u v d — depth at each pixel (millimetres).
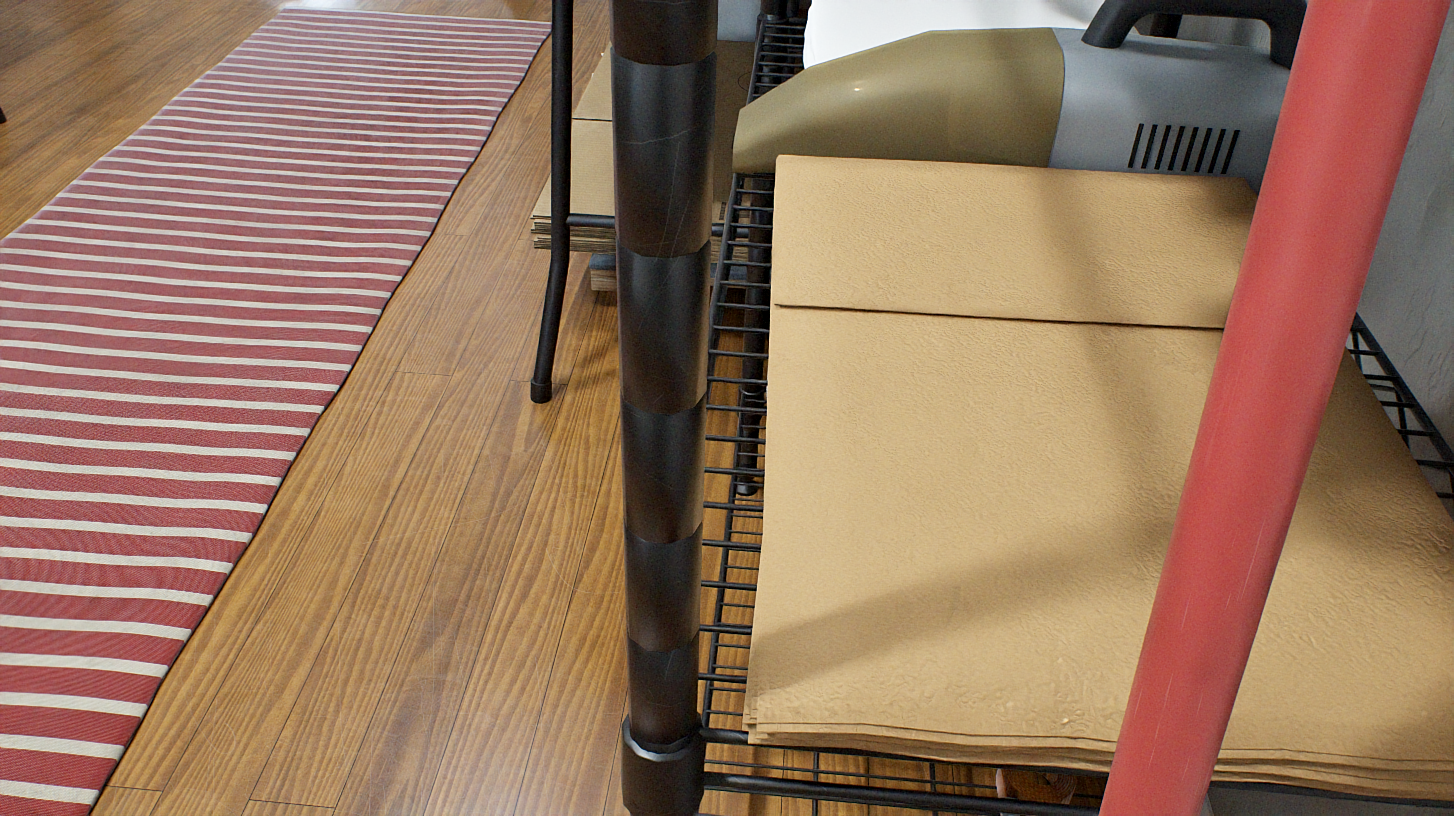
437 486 1420
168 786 1066
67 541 1313
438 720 1137
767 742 411
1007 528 478
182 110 2298
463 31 2735
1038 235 658
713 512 1399
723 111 1858
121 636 1199
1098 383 556
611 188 1646
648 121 266
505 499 1405
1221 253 649
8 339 1635
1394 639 438
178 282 1776
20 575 1268
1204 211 686
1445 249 664
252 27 2727
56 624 1213
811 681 415
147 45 2608
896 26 948
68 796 1044
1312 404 231
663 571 355
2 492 1376
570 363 1645
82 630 1207
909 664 422
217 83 2418
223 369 1595
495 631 1233
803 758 1116
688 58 258
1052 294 610
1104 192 700
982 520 481
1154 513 487
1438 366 662
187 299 1737
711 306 658
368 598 1265
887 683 415
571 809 1062
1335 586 458
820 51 896
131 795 1057
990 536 474
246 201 2000
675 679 388
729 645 1022
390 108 2351
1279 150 219
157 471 1416
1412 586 459
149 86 2415
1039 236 657
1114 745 400
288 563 1304
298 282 1788
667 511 339
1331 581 460
